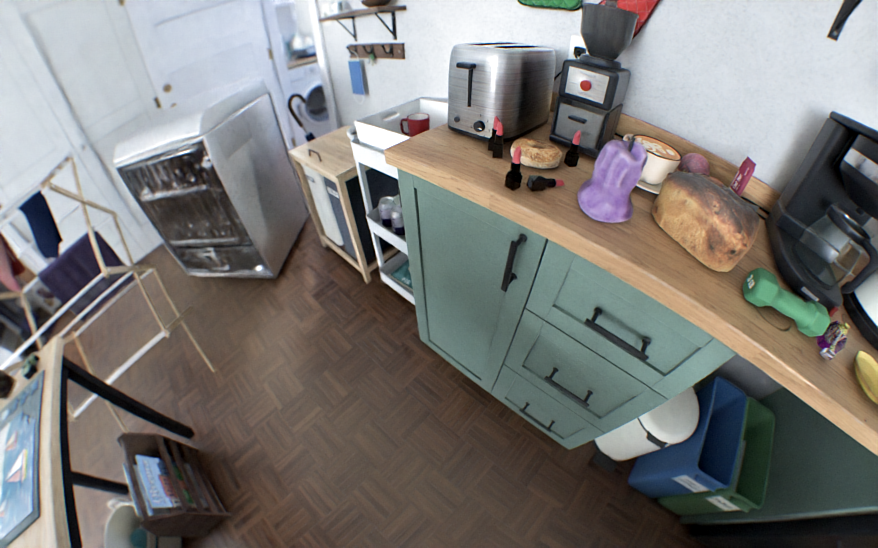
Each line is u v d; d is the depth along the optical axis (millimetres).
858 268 283
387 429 1005
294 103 2073
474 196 469
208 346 1213
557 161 483
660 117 565
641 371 448
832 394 166
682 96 494
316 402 1068
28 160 692
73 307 744
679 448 642
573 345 547
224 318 1333
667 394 426
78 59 707
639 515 710
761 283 255
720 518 486
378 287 1472
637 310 402
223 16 1226
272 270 1439
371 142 855
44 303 1131
